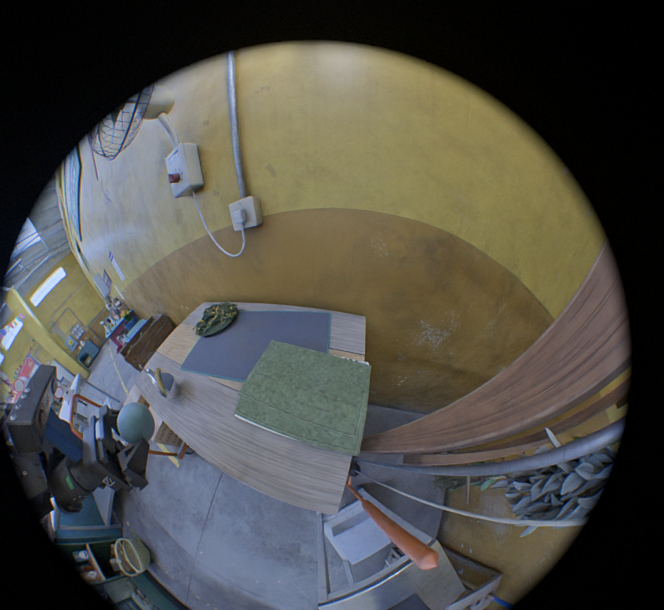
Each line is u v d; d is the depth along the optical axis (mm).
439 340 407
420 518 443
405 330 435
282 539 454
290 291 449
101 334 1958
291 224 269
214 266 411
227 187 177
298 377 282
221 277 452
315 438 219
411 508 513
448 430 92
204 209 224
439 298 299
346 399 254
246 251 351
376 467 747
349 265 329
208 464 739
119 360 1461
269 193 201
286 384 273
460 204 94
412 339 453
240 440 222
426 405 821
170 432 573
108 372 1254
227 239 319
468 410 75
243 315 455
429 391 676
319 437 220
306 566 313
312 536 475
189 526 374
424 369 552
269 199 215
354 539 308
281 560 339
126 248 279
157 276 483
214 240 293
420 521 427
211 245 337
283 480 182
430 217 157
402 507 535
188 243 326
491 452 122
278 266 381
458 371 477
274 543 428
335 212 225
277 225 275
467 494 100
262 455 208
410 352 504
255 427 239
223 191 185
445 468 86
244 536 435
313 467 197
